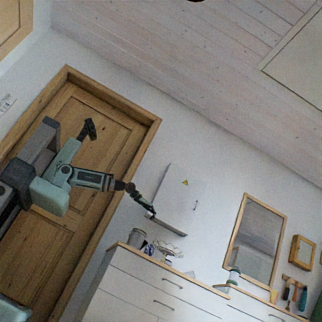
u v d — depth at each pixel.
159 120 2.834
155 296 1.826
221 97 2.766
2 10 1.934
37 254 2.159
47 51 2.751
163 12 2.290
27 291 2.038
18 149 2.416
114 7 2.419
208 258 2.464
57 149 2.184
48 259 2.171
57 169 1.978
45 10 2.579
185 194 2.512
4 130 2.327
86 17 2.611
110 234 2.285
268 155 3.134
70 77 2.775
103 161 2.626
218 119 3.005
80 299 2.033
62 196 1.831
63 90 2.769
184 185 2.543
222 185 2.794
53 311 1.936
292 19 1.937
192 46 2.441
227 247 2.560
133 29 2.529
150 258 1.900
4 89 2.461
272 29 2.053
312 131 2.635
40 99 2.520
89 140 2.660
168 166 2.611
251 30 2.125
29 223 2.227
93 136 2.374
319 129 2.584
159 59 2.687
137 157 2.602
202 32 2.300
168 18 2.316
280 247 2.707
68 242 2.274
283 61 2.216
